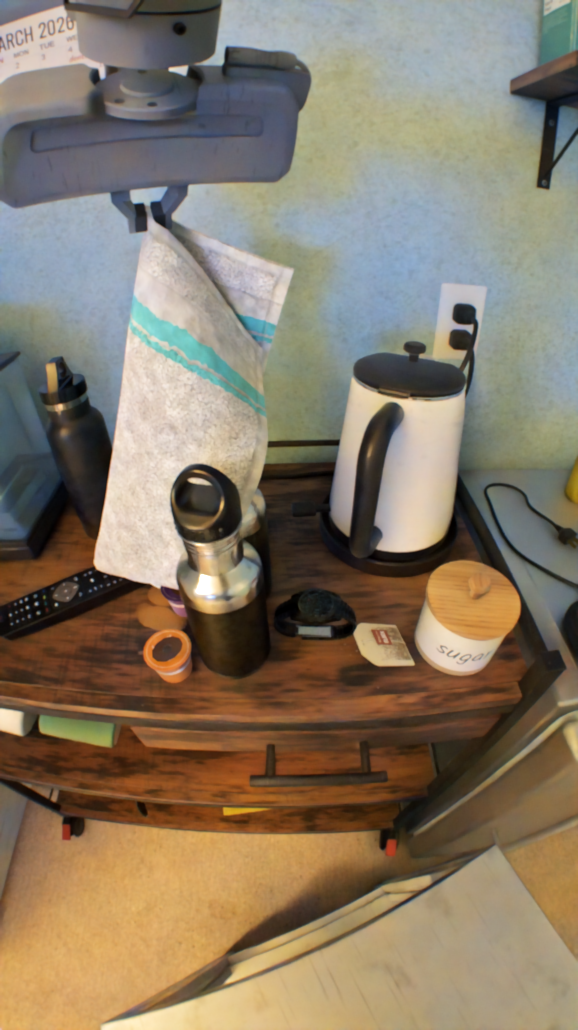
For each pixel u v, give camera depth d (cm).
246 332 36.1
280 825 82.0
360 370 39.8
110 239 47.9
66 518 58.0
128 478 35.1
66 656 39.9
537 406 63.4
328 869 83.3
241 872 83.3
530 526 55.9
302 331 57.0
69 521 57.4
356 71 35.0
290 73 18.3
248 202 45.7
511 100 35.3
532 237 46.5
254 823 82.5
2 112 14.0
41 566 50.3
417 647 39.4
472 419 65.5
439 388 36.2
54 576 48.9
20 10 26.9
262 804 60.2
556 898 69.6
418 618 40.0
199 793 61.3
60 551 52.5
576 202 42.5
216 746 40.0
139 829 90.9
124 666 39.2
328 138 40.5
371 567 47.0
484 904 29.7
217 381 31.1
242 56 16.5
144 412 31.7
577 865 74.7
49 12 27.7
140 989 60.1
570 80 26.7
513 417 65.0
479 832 54.5
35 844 84.7
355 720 35.9
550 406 63.3
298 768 64.6
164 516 35.5
